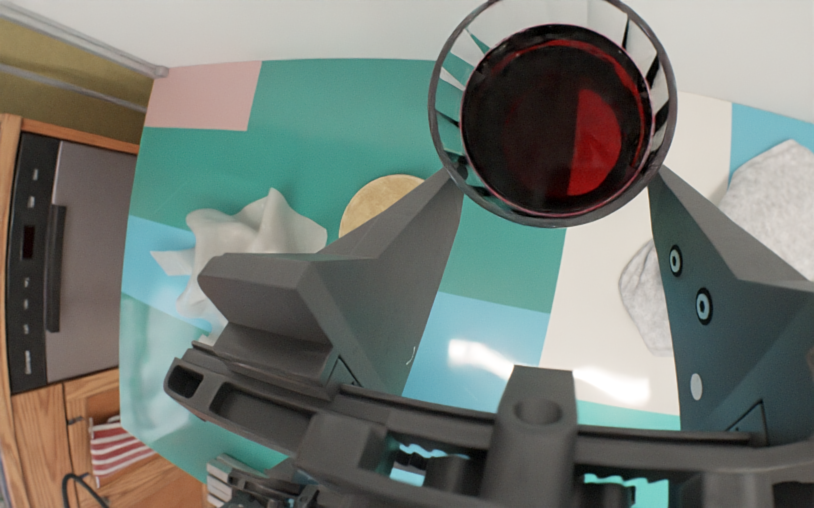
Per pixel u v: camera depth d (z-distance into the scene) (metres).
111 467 0.809
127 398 0.611
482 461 0.056
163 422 0.578
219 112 0.551
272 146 0.517
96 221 0.811
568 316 0.397
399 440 0.057
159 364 0.579
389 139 0.465
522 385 0.051
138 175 0.607
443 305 0.439
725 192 0.347
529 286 0.411
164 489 1.075
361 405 0.070
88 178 0.771
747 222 0.302
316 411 0.071
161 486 1.052
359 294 0.079
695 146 0.358
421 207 0.099
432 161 0.449
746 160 0.338
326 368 0.069
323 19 0.383
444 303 0.439
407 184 0.428
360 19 0.374
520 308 0.413
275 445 0.067
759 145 0.333
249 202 0.525
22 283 0.629
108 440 0.806
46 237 0.680
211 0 0.353
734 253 0.061
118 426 0.853
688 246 0.077
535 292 0.409
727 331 0.059
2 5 0.314
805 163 0.297
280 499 0.276
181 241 0.565
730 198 0.319
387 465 0.066
